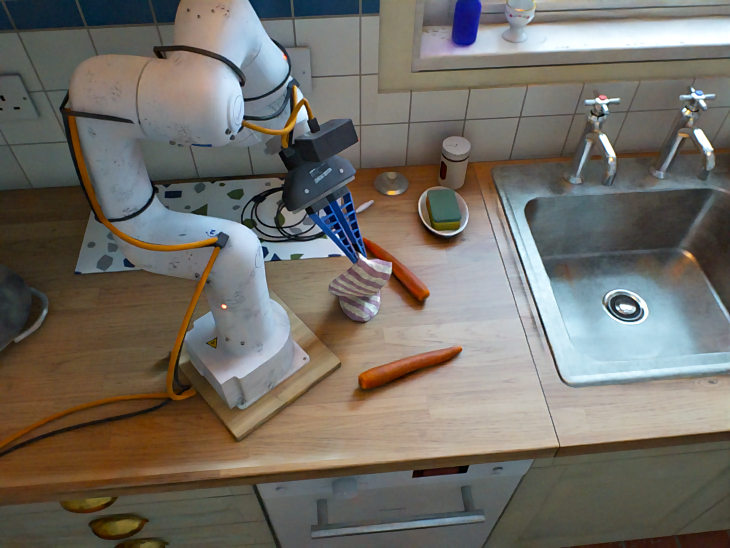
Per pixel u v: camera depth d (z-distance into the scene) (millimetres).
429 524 989
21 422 870
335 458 840
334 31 986
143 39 965
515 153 1228
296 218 1129
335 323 983
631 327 1186
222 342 847
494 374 925
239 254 704
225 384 820
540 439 859
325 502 1012
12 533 1045
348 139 768
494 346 957
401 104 1109
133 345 954
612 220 1236
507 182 1195
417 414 883
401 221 1129
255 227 1109
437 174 1212
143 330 972
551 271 1275
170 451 844
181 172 1184
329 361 923
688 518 1385
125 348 950
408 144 1184
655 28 1111
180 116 562
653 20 1130
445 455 844
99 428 865
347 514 1089
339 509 1064
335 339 964
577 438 860
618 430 868
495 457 859
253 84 672
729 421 878
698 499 1271
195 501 995
